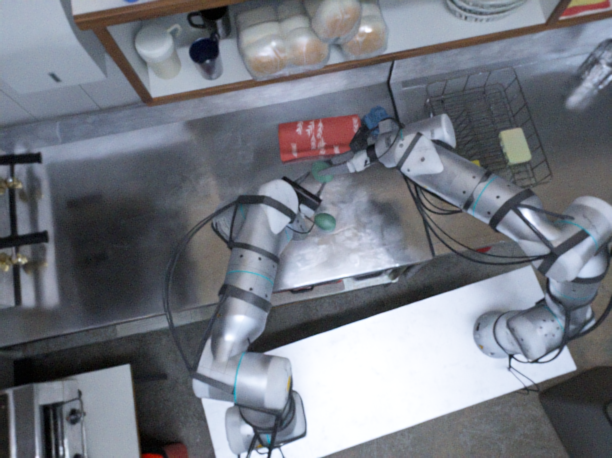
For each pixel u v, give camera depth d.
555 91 1.910
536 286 1.804
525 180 1.827
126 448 1.745
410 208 1.804
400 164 1.234
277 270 1.758
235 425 1.311
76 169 1.861
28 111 1.711
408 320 1.782
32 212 1.824
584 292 1.204
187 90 1.346
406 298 2.621
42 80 1.300
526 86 1.917
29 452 1.472
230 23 1.356
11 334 1.722
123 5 1.011
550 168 1.837
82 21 1.008
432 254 1.794
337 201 1.815
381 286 2.638
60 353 2.584
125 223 1.809
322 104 1.908
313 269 1.757
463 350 1.755
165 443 2.472
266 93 1.828
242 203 1.188
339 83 1.863
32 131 1.767
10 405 1.515
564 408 2.237
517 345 1.410
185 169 1.854
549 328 1.354
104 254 1.783
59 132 1.807
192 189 1.835
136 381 2.132
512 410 2.482
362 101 1.908
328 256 1.767
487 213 1.142
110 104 1.765
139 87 1.265
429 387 1.727
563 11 1.320
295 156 1.828
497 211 1.121
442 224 1.793
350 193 1.822
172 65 1.307
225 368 0.994
